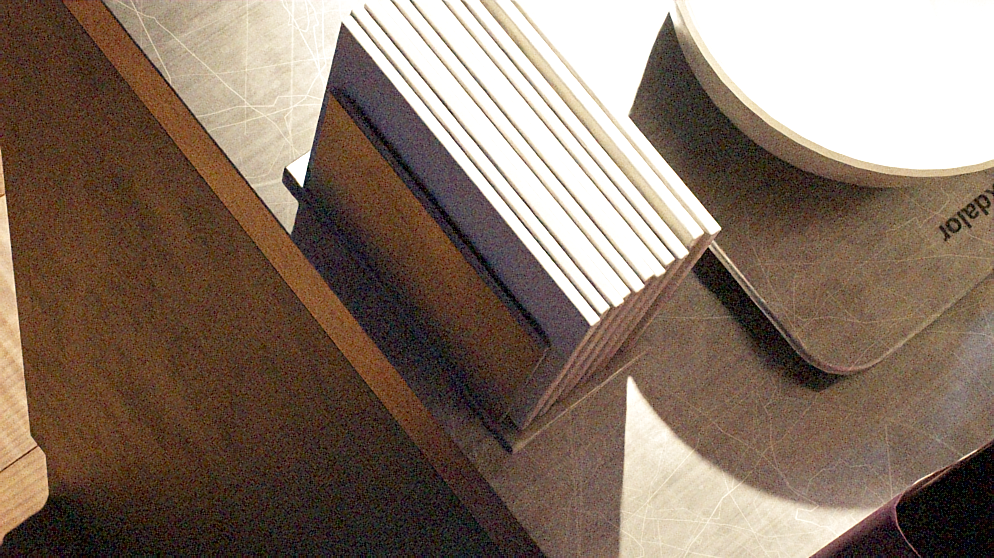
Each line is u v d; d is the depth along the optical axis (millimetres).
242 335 883
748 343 764
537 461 739
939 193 772
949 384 770
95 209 961
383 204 698
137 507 1342
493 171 640
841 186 767
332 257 750
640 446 746
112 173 898
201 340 945
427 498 804
